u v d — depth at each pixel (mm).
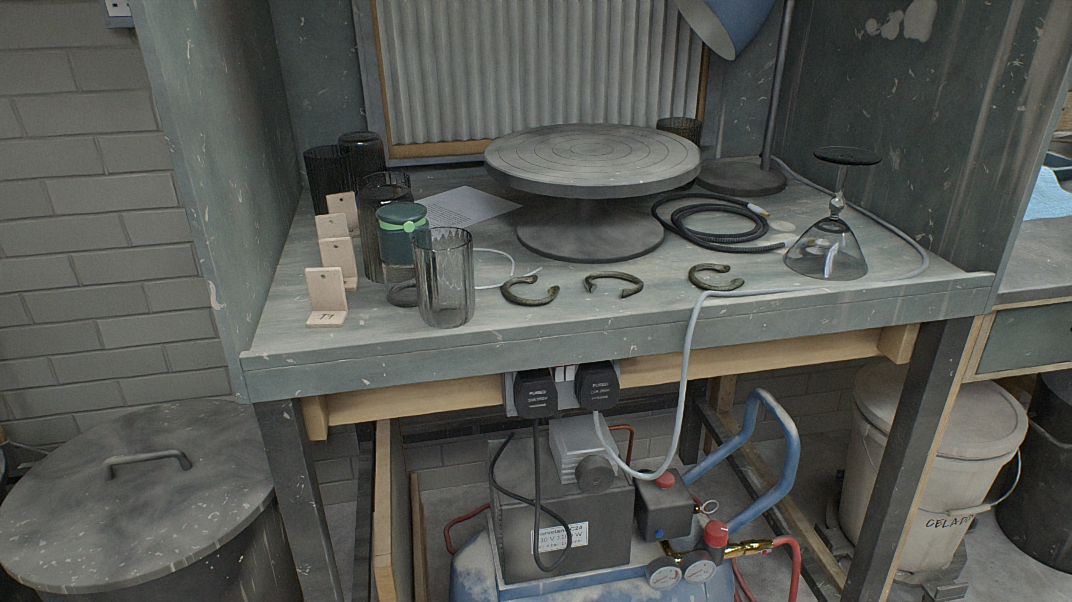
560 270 892
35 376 1437
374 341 708
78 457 1163
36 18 1144
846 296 799
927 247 936
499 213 1072
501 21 1108
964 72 844
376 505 1053
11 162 1238
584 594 1127
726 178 1157
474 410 1701
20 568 965
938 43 880
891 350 944
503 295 832
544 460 1099
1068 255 1008
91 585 941
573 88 1184
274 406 730
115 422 1252
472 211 1081
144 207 1320
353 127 1160
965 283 826
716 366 934
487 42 1118
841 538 1522
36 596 1229
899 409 970
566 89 1191
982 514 1697
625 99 1215
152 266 1377
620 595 1134
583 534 1067
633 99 1220
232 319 677
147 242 1352
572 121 1212
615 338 763
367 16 1054
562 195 825
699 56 1198
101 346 1435
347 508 1740
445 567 1575
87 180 1278
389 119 1146
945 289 824
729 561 1207
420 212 770
